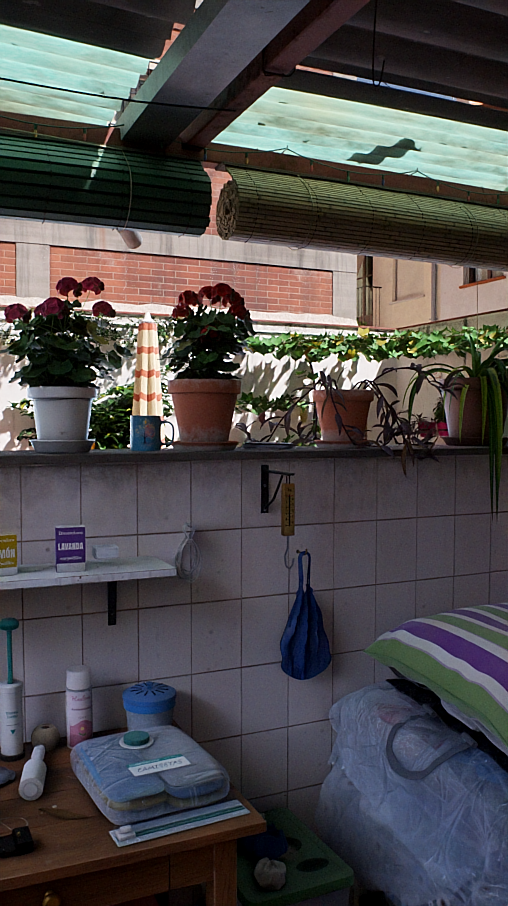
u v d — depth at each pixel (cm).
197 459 211.2
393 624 242.7
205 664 216.7
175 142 219.4
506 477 259.5
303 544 228.1
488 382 257.7
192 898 218.0
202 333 216.6
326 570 231.7
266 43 157.9
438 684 185.4
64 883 143.6
